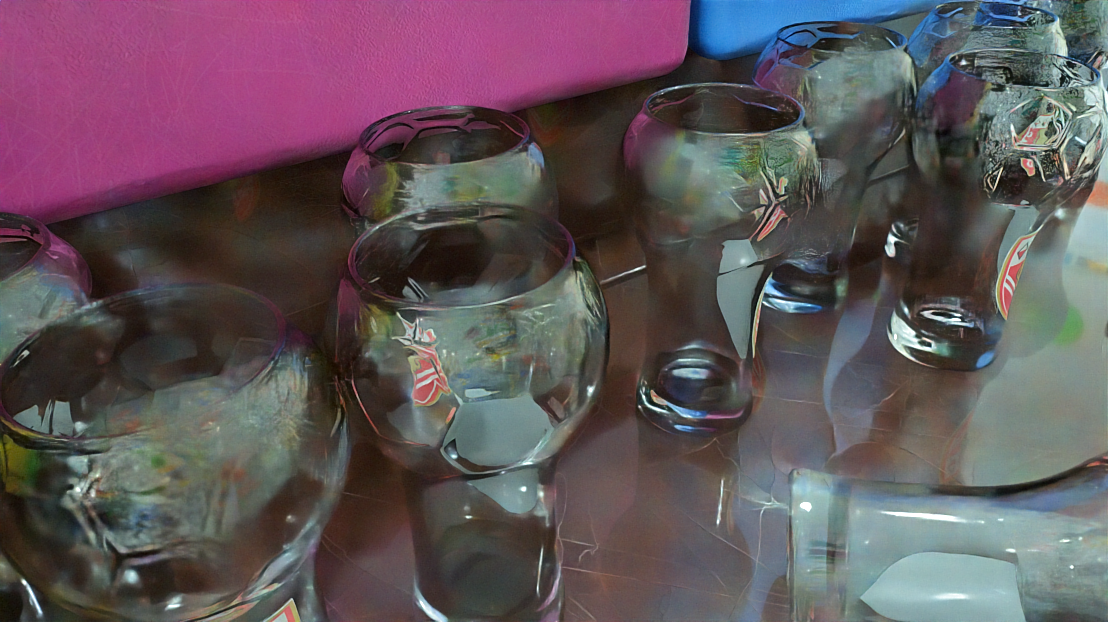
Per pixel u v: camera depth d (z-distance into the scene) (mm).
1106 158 647
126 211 365
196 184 342
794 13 497
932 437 377
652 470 361
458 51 379
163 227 377
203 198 382
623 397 404
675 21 446
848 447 372
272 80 336
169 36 308
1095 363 423
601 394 407
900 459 365
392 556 323
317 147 362
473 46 382
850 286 490
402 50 363
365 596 307
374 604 304
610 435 381
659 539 329
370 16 348
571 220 522
